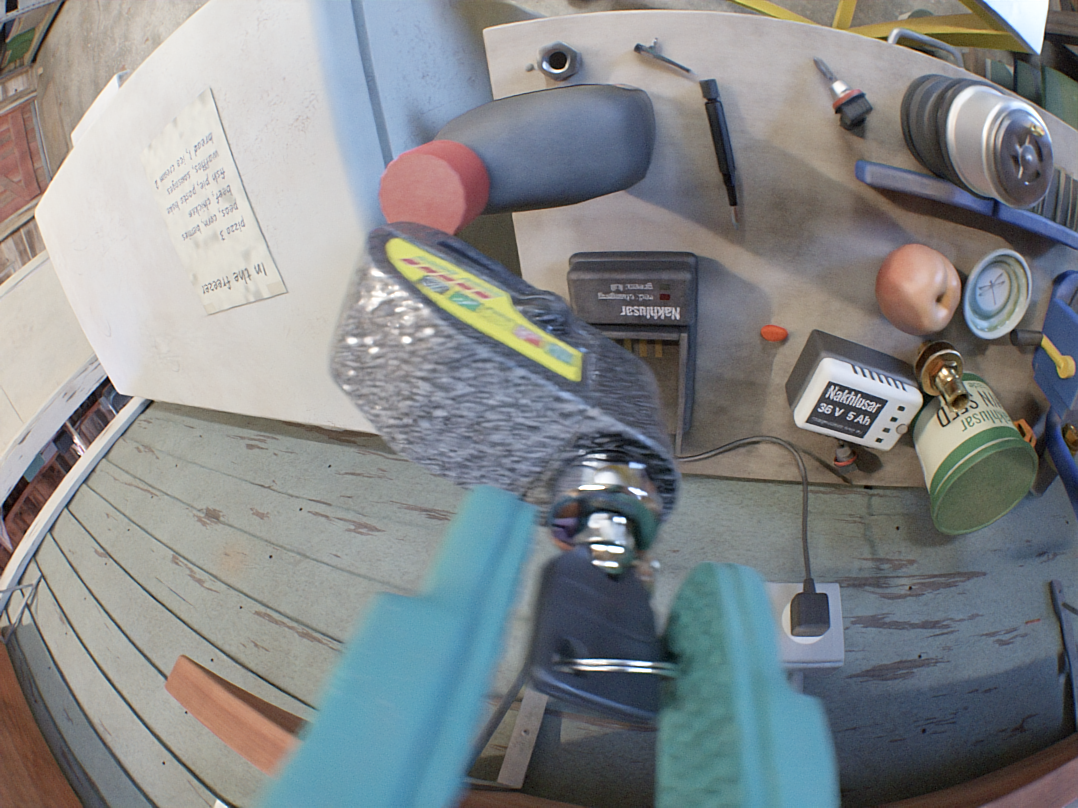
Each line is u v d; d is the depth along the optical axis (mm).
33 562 486
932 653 297
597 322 372
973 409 287
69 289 572
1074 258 187
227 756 299
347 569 509
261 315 455
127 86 259
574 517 71
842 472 422
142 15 727
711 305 383
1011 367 296
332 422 553
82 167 347
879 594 373
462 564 50
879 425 334
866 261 306
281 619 444
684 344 355
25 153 1048
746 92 253
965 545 377
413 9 325
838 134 247
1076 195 137
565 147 175
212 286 442
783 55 222
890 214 271
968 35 181
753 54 230
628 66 265
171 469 687
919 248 245
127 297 516
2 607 367
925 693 271
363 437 690
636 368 99
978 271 253
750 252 339
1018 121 104
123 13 691
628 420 75
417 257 88
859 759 248
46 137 1147
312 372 497
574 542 73
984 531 377
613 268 342
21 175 1088
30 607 404
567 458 77
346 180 322
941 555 383
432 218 153
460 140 163
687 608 67
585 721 342
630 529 69
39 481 1631
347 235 358
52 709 261
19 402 987
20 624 361
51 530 575
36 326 1051
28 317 995
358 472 629
